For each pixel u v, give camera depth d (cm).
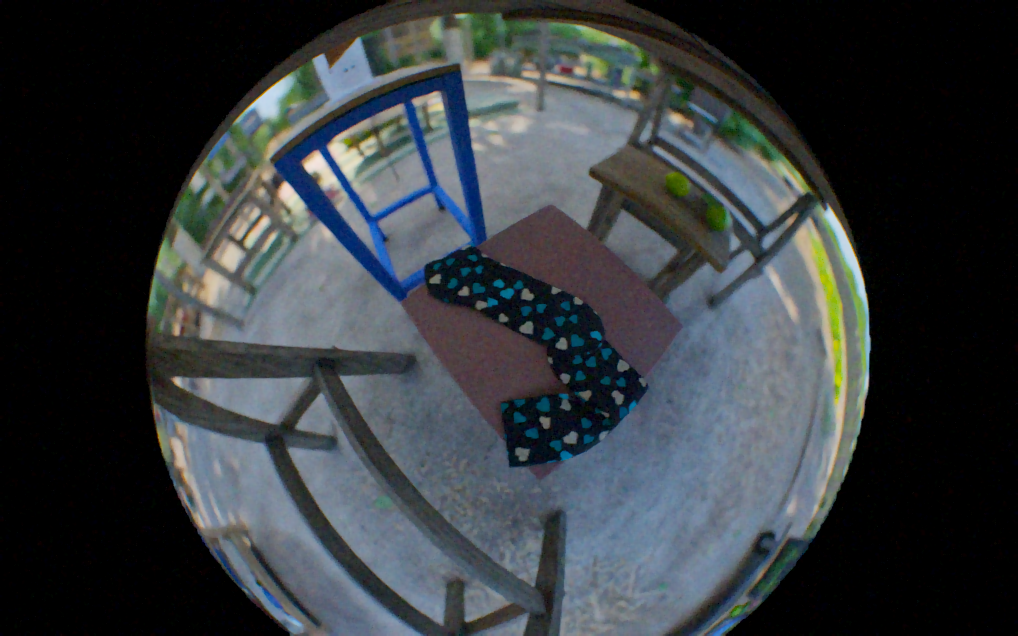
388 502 53.1
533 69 137.0
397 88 15.3
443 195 67.1
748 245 43.2
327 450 56.4
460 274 26.3
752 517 39.7
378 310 71.0
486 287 26.1
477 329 25.2
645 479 53.1
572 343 23.7
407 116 39.4
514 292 25.8
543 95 102.5
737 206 49.5
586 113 117.9
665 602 33.9
